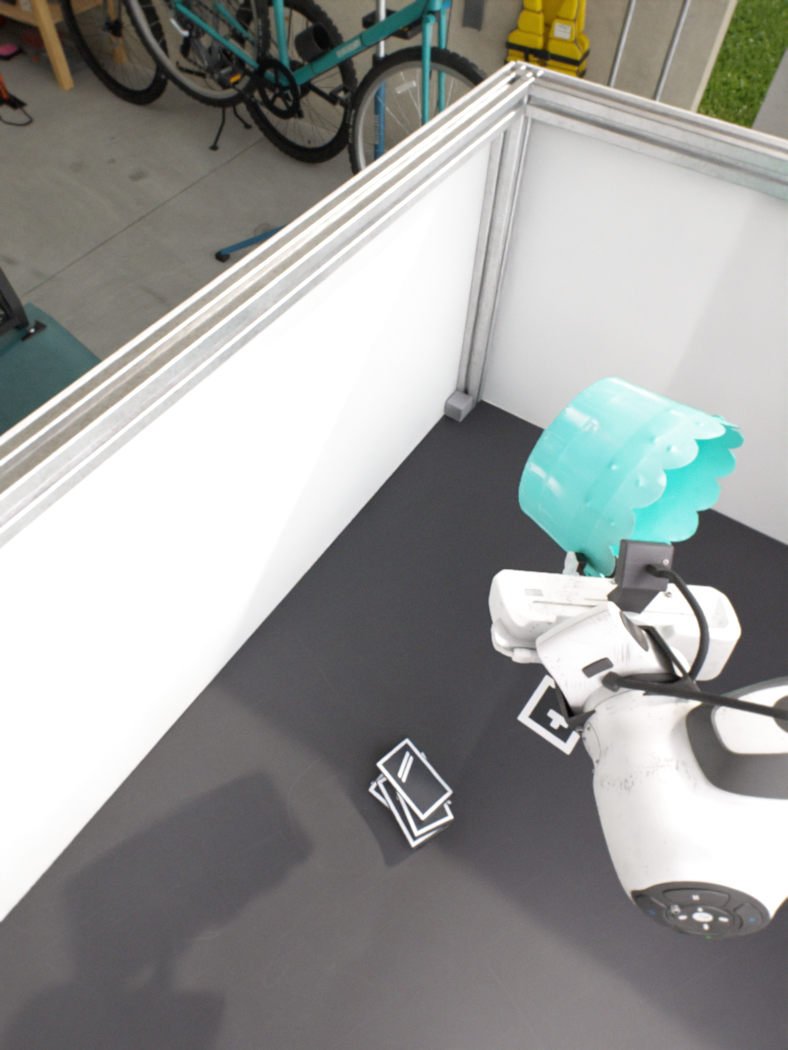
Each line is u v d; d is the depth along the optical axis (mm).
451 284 1040
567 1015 777
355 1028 766
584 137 886
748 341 948
